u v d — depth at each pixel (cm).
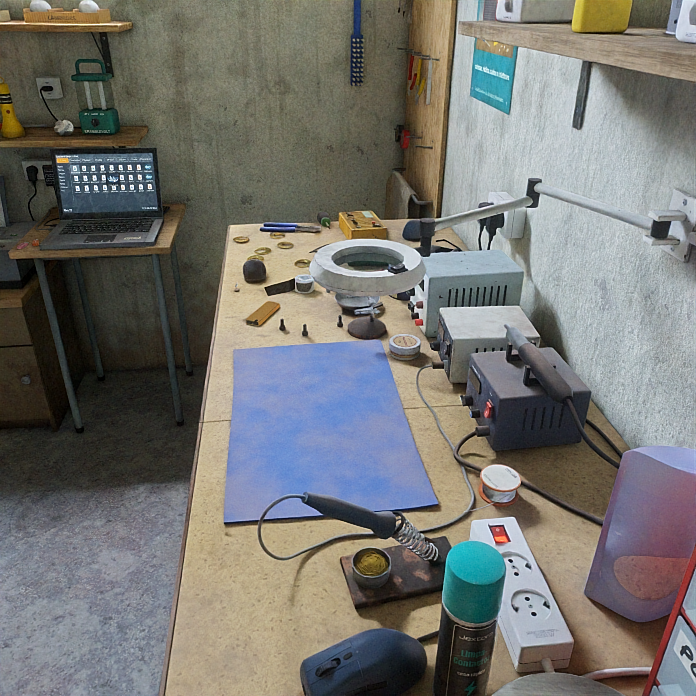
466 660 56.7
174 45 218.3
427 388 111.0
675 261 84.3
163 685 63.3
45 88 212.9
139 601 170.3
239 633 68.4
